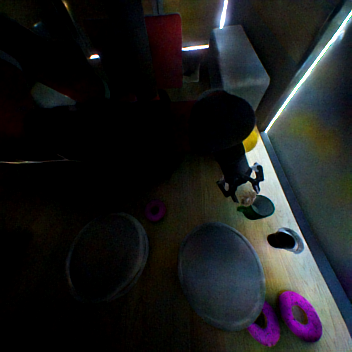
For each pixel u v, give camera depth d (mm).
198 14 1360
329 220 525
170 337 463
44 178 826
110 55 403
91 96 422
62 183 797
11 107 217
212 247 404
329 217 524
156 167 777
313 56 552
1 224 706
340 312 470
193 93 1142
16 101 230
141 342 464
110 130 187
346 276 491
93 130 189
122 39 332
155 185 741
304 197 617
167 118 179
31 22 1140
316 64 574
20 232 677
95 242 437
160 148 200
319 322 438
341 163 483
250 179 401
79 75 362
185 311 487
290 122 687
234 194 431
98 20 352
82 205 718
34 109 215
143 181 760
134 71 384
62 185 791
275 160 758
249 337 452
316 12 523
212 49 1065
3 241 574
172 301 502
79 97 402
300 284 503
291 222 599
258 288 356
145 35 342
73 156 217
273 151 789
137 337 470
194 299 354
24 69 296
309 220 600
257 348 441
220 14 1363
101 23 354
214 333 460
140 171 795
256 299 347
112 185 763
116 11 296
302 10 581
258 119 875
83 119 189
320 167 548
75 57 1210
